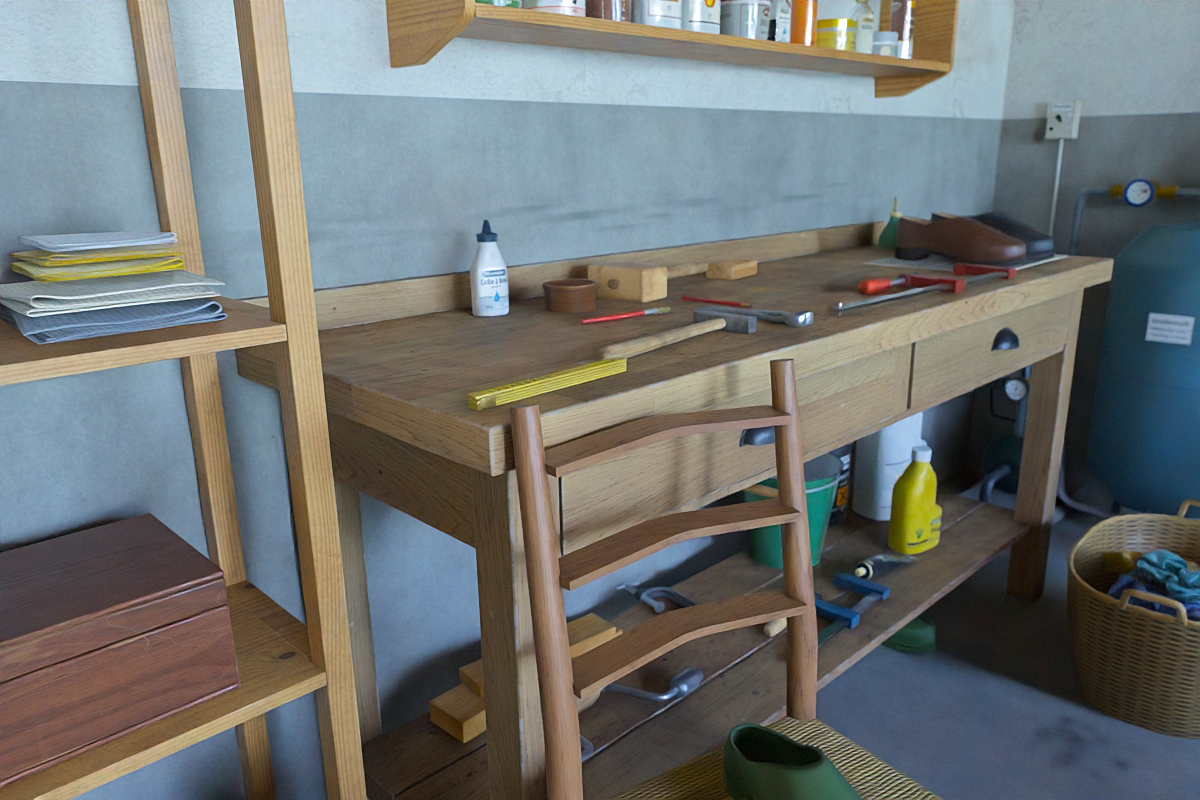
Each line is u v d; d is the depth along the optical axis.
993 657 1.998
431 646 1.612
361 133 1.333
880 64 1.960
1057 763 1.652
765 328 1.293
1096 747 1.694
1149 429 2.334
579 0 1.378
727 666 1.604
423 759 1.368
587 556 0.894
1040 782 1.603
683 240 1.891
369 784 1.383
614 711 1.479
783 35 1.801
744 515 0.986
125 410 1.172
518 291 1.573
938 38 2.164
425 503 1.083
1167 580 1.739
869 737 1.732
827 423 1.352
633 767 1.343
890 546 2.062
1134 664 1.696
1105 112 2.657
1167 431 2.307
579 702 1.458
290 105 0.898
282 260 0.922
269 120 0.886
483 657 1.028
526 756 1.016
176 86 1.101
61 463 1.130
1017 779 1.611
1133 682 1.713
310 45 1.255
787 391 0.999
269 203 0.909
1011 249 1.873
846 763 0.987
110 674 0.915
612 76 1.664
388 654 1.548
